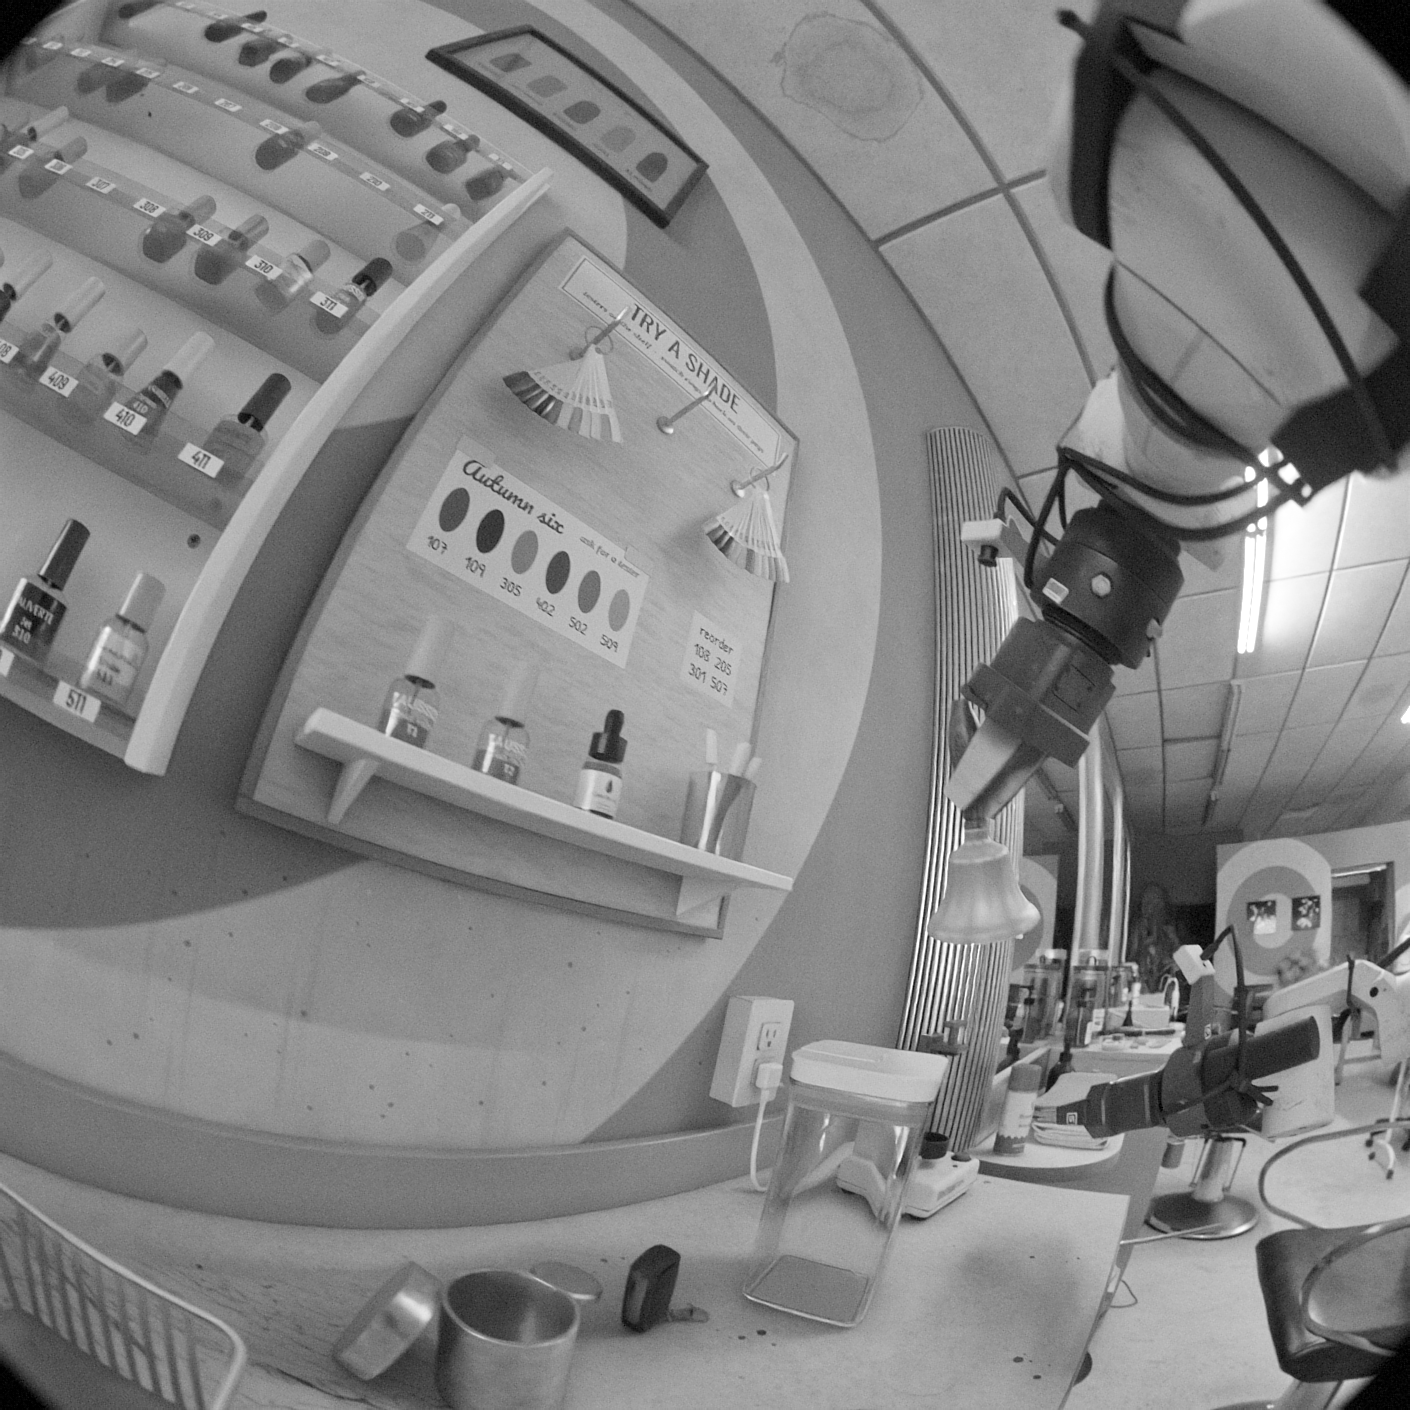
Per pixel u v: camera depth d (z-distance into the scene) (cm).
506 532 42.8
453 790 30.8
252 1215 19.7
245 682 29.2
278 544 31.2
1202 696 323.3
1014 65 66.6
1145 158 6.5
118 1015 19.4
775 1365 19.2
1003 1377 14.9
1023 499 224.5
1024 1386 13.4
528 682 36.2
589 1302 20.6
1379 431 5.4
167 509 24.3
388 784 34.4
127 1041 19.3
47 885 17.8
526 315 45.6
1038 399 173.6
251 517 22.8
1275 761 376.4
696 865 40.9
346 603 33.4
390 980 33.3
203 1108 21.6
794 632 71.8
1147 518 21.4
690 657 55.9
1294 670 255.7
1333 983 21.2
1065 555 29.8
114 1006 19.4
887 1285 28.6
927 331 161.0
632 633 51.0
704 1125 51.1
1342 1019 21.2
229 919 26.4
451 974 36.6
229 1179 19.7
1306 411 7.4
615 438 45.7
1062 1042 122.5
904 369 128.4
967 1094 73.7
